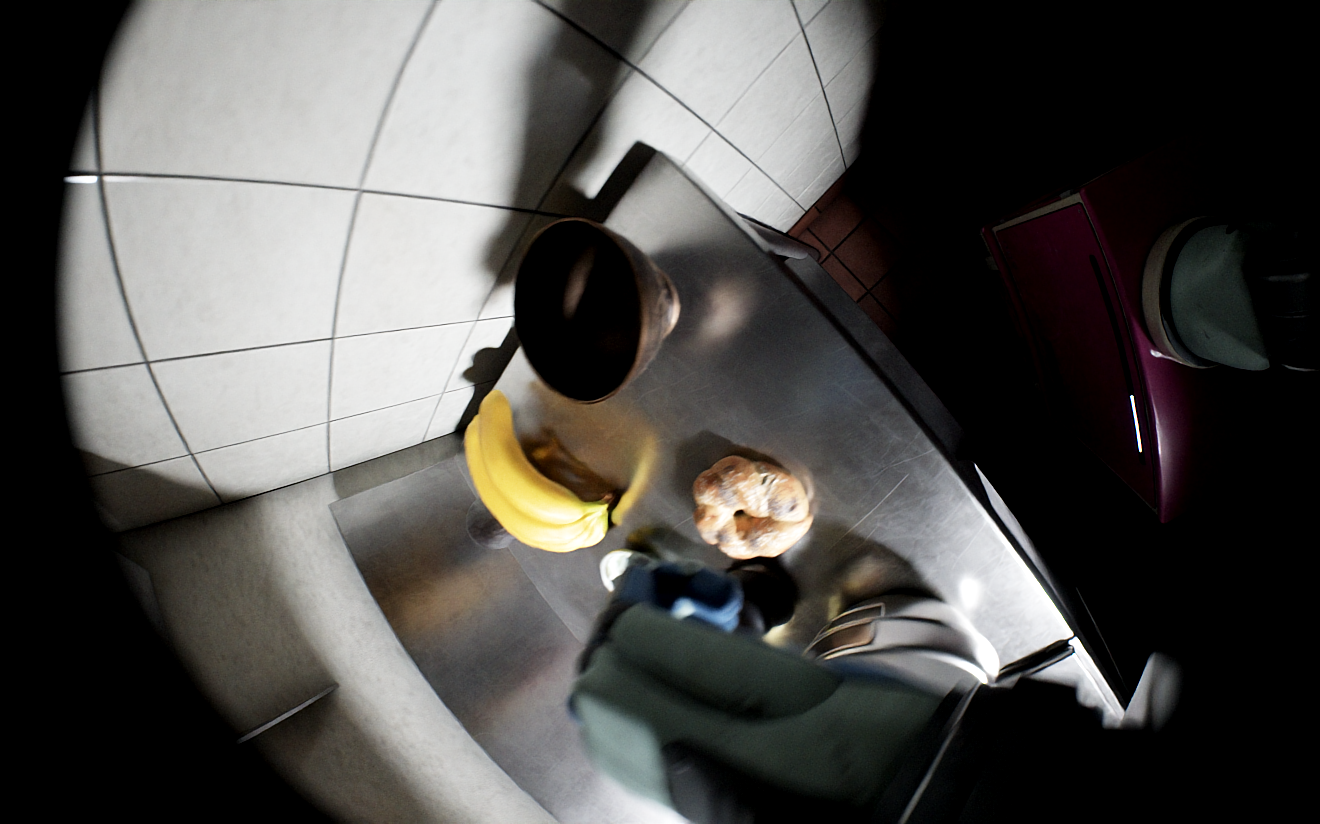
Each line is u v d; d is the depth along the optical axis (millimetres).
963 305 889
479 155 232
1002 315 841
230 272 136
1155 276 254
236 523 219
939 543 204
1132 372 311
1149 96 546
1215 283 172
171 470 142
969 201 860
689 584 102
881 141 875
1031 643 163
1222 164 198
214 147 93
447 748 209
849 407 233
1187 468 237
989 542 187
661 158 285
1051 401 663
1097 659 144
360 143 161
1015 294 701
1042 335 611
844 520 236
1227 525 403
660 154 285
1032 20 689
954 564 198
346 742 146
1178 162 238
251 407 201
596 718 57
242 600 173
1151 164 260
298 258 174
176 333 117
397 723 199
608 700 57
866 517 229
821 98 498
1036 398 795
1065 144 708
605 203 380
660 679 57
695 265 278
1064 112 695
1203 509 473
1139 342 287
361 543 312
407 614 292
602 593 362
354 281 223
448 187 233
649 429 308
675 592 101
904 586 215
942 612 178
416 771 167
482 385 497
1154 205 265
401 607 293
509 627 361
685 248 280
